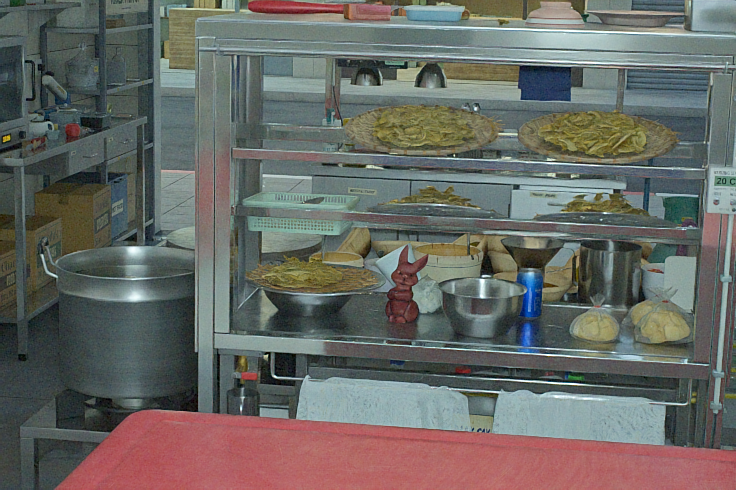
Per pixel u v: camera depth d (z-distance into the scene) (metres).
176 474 2.081
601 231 3.340
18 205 5.734
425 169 5.753
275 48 3.143
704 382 3.366
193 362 3.625
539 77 6.076
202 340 3.302
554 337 3.349
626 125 3.244
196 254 3.263
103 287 3.489
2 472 4.599
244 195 3.738
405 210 3.392
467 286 3.463
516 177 5.670
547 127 3.266
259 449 2.197
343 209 3.464
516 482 2.085
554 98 6.129
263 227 3.491
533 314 3.500
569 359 3.186
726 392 3.973
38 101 7.434
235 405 3.356
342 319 3.465
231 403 3.361
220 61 3.166
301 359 3.788
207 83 3.180
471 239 4.234
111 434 2.253
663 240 3.588
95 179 7.729
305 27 3.124
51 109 7.085
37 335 6.268
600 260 3.808
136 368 3.532
